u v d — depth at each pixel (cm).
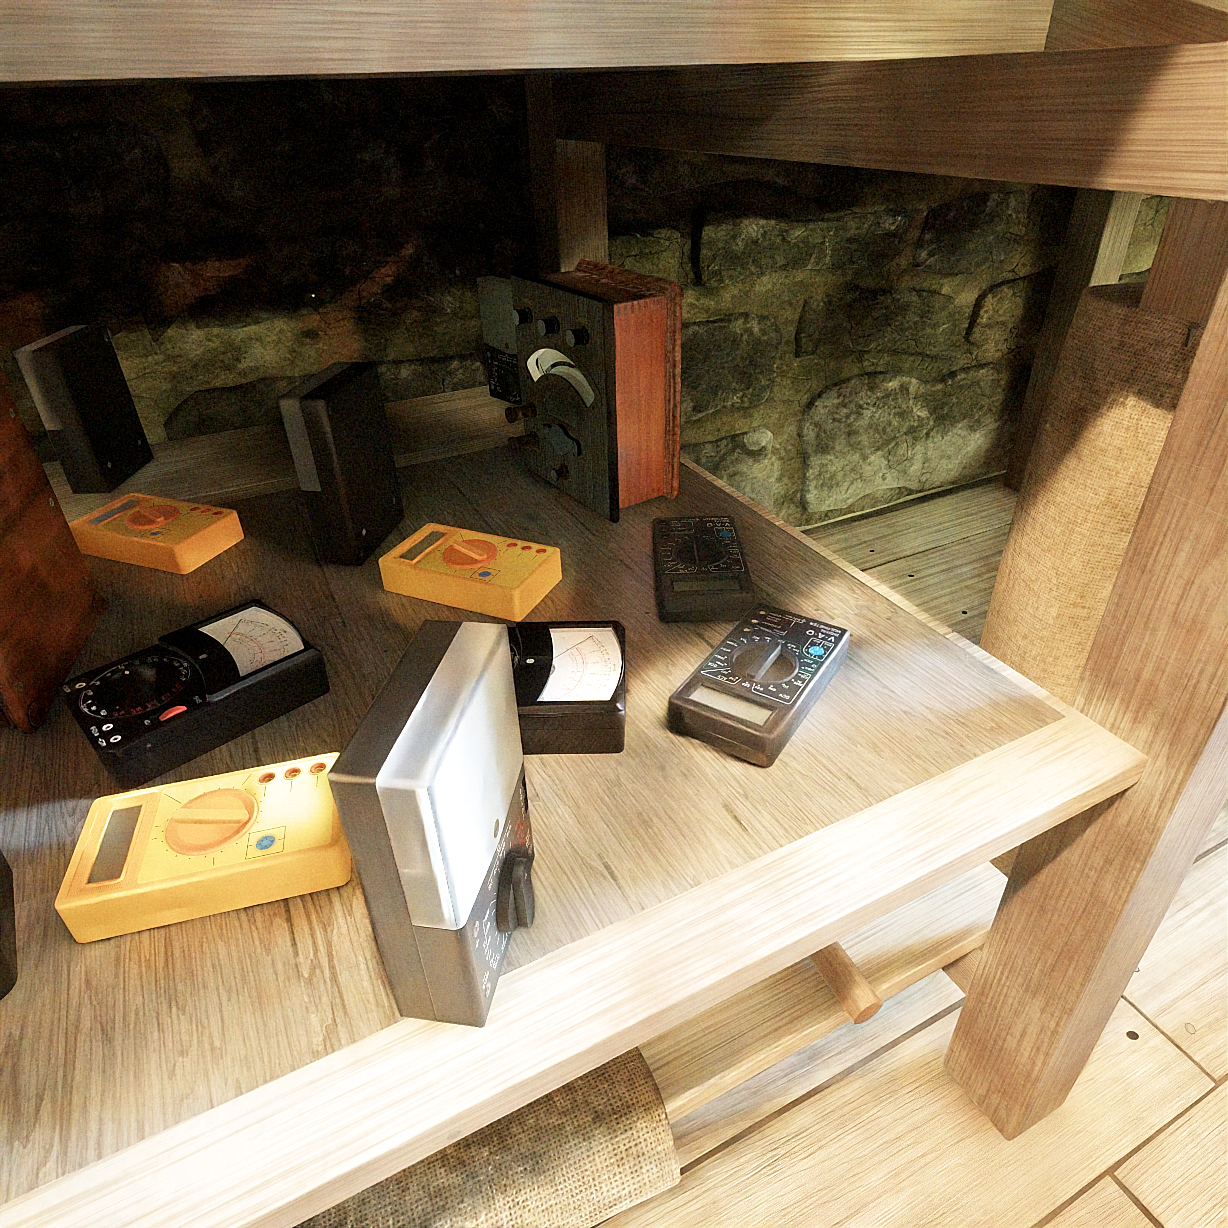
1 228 83.9
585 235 100.6
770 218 123.9
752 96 62.1
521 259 109.3
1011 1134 66.9
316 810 40.8
